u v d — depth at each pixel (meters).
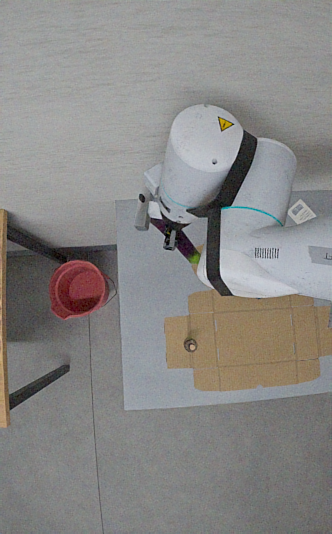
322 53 0.403
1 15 0.307
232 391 0.897
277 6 0.325
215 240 0.354
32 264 1.756
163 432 1.630
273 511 1.564
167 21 0.351
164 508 1.569
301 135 0.644
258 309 0.929
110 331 1.705
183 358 0.907
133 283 0.941
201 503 1.573
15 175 0.750
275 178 0.361
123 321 0.925
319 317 0.926
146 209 0.583
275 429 1.633
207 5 0.328
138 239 0.960
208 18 0.348
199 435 1.629
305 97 0.512
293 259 0.311
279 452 1.614
